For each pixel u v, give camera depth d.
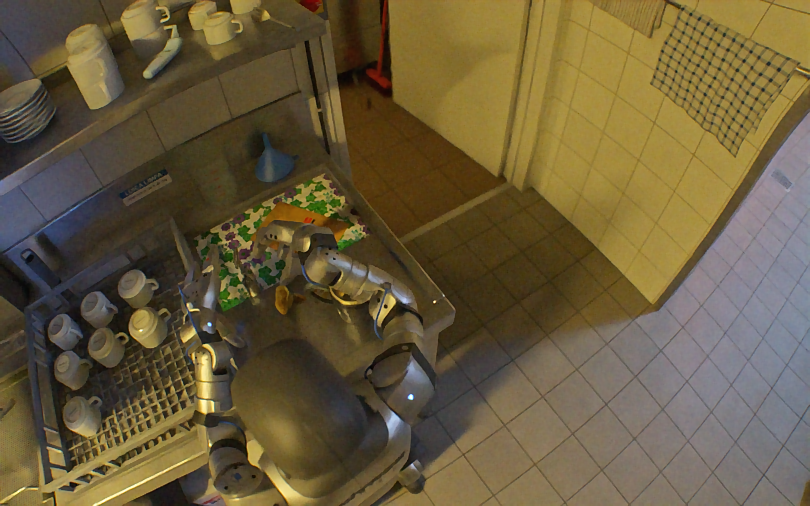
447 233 2.156
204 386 0.658
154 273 0.999
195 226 1.070
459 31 1.928
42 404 0.794
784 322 1.752
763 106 0.923
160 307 0.954
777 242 2.062
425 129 2.627
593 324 1.839
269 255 1.030
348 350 0.886
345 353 0.883
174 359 0.865
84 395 0.816
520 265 2.034
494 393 1.686
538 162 2.176
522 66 1.812
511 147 2.186
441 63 2.184
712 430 1.492
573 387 1.679
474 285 1.980
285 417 0.368
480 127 2.235
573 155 1.923
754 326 1.758
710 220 1.379
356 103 2.814
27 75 0.663
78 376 0.798
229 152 1.140
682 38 1.059
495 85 1.959
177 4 0.773
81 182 0.919
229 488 0.495
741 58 0.918
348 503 0.572
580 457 1.508
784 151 2.587
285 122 1.179
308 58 1.070
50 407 0.791
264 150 1.123
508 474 1.495
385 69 3.062
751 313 1.803
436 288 0.942
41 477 0.611
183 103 0.967
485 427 1.608
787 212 2.205
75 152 0.855
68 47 0.605
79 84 0.577
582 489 1.432
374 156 2.496
